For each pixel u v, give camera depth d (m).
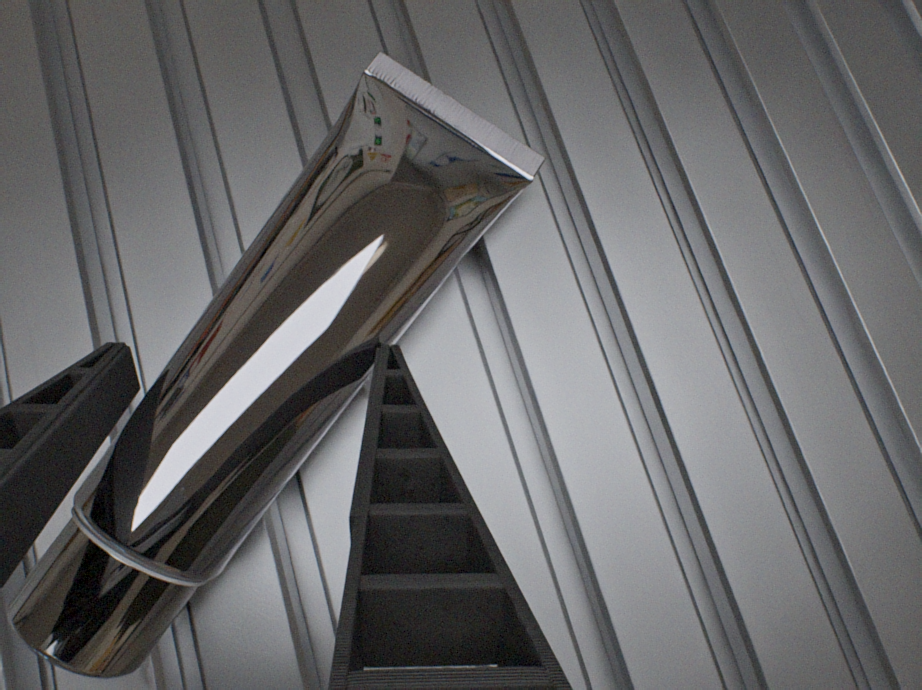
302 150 0.179
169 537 0.121
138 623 0.123
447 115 0.165
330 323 0.135
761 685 0.153
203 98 0.181
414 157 0.152
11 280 0.164
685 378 0.169
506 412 0.176
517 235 0.175
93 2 0.184
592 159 0.182
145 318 0.164
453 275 0.172
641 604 0.155
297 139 0.179
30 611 0.119
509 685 0.070
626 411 0.167
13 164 0.171
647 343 0.171
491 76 0.187
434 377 0.165
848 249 0.181
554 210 0.191
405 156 0.152
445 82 0.185
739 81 0.196
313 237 0.140
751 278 0.177
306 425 0.135
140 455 0.123
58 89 0.183
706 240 0.180
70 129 0.183
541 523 0.169
